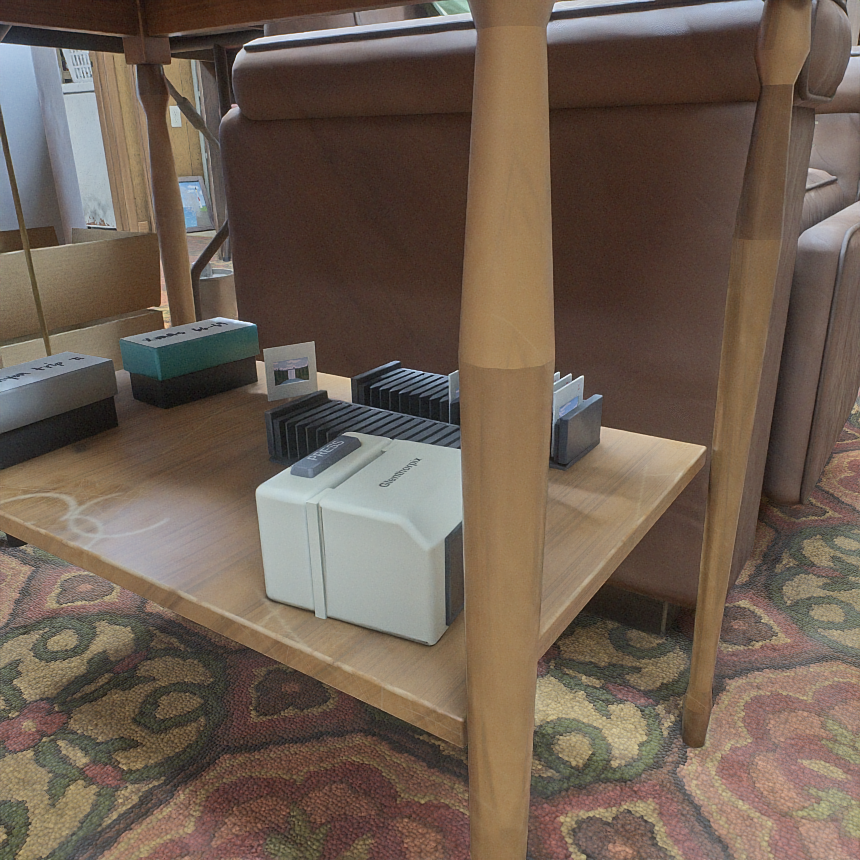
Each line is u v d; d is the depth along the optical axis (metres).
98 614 0.890
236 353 0.747
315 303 0.920
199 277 1.809
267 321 0.976
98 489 0.543
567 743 0.688
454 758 0.674
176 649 0.826
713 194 0.635
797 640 0.822
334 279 0.892
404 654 0.363
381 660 0.359
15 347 1.158
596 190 0.689
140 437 0.638
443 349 0.836
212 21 0.736
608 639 0.829
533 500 0.261
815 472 0.852
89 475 0.567
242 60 0.860
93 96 4.405
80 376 0.619
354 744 0.691
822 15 0.568
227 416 0.684
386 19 0.948
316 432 0.551
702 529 0.732
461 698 0.334
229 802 0.633
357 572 0.371
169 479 0.557
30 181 1.599
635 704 0.734
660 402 0.716
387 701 0.345
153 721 0.723
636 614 0.836
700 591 0.632
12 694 0.762
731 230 0.637
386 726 0.712
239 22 0.718
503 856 0.318
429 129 0.764
